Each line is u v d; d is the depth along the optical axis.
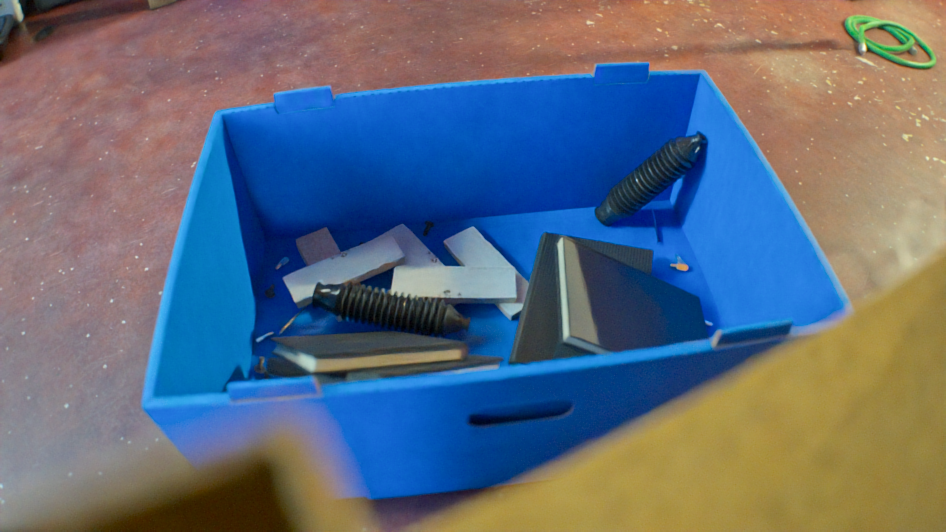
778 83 1.150
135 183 0.977
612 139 0.827
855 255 0.855
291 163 0.789
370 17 1.319
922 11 1.454
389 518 0.626
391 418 0.505
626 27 1.280
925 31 1.367
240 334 0.722
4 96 1.213
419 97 0.744
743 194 0.696
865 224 0.897
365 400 0.482
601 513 0.148
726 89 1.129
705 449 0.158
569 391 0.508
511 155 0.828
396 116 0.760
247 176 0.793
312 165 0.796
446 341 0.593
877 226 0.894
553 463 0.615
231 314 0.698
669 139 0.838
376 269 0.809
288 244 0.875
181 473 0.063
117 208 0.938
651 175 0.807
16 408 0.695
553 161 0.844
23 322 0.787
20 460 0.646
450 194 0.865
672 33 1.267
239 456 0.066
